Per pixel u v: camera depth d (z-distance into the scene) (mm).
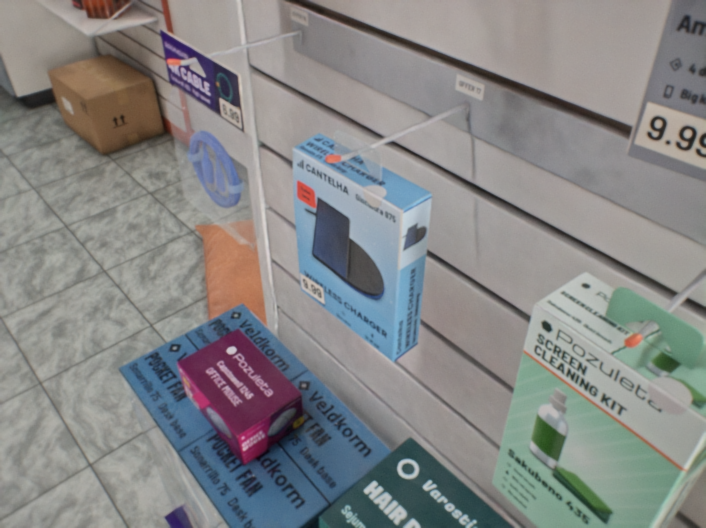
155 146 2664
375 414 868
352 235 444
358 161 435
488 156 492
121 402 1614
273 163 774
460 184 536
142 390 786
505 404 621
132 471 1460
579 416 332
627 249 430
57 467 1466
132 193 2379
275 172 781
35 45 2794
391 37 534
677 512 513
